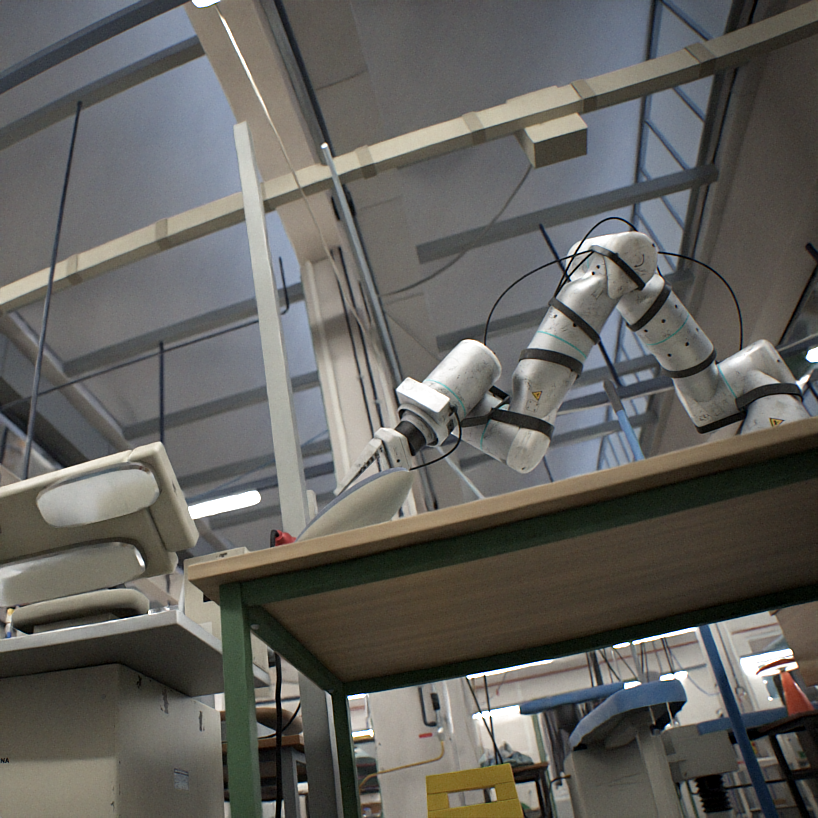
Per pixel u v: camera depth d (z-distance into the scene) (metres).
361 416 3.700
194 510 5.324
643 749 2.244
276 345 1.963
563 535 0.724
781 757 2.903
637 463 0.681
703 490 0.663
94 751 1.099
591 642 1.166
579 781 2.852
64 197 3.102
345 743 1.276
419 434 1.136
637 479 0.676
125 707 1.143
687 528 0.794
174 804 1.213
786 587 1.041
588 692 3.008
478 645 1.179
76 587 1.531
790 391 1.062
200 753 1.378
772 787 6.543
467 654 1.226
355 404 3.754
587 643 1.169
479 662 1.243
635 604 1.047
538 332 1.142
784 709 3.082
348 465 3.559
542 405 1.117
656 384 4.199
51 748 1.134
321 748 1.375
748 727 3.288
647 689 2.076
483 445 1.187
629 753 2.810
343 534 0.797
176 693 1.345
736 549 0.868
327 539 0.803
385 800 2.721
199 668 1.218
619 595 1.000
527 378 1.129
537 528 0.731
